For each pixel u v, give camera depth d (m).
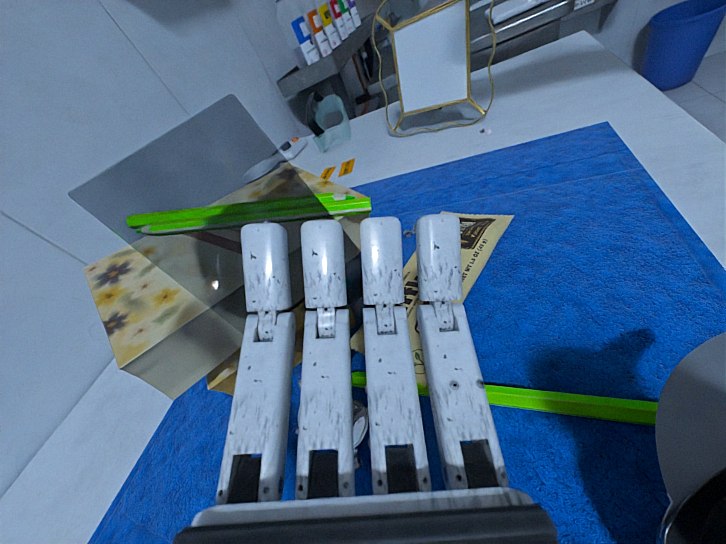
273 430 0.073
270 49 0.674
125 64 0.388
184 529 0.053
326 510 0.056
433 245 0.087
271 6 0.691
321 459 0.072
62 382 0.308
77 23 0.344
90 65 0.352
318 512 0.056
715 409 0.091
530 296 0.179
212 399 0.231
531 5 0.469
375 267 0.087
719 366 0.097
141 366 0.134
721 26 1.524
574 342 0.152
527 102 0.351
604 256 0.177
